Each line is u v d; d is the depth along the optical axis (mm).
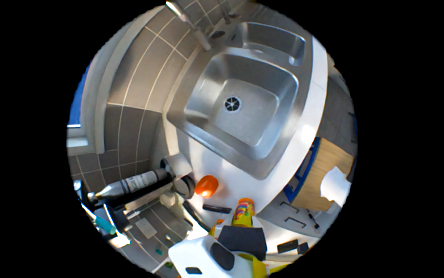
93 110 126
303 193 274
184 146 370
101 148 187
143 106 308
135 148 363
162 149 434
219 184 318
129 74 183
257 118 418
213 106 506
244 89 429
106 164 230
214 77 381
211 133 339
